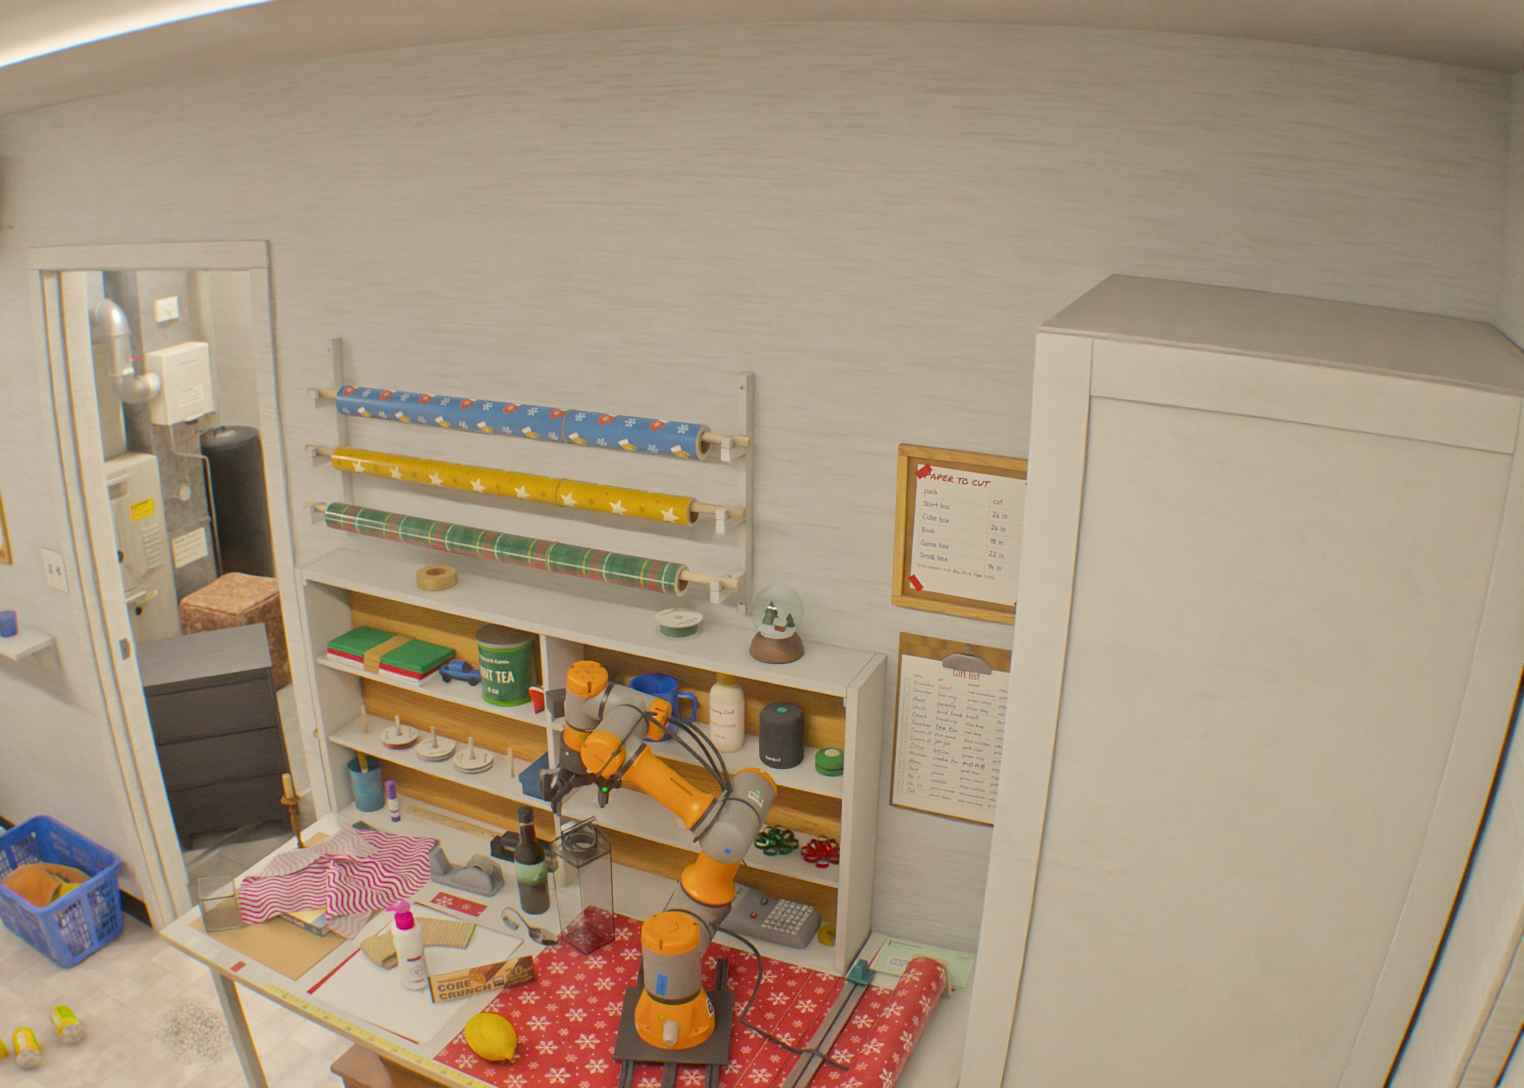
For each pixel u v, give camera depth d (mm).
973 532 1839
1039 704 1275
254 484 5684
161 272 4618
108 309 4338
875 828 2059
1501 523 1027
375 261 2160
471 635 2308
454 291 2105
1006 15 1493
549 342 2055
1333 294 1533
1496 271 1425
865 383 1850
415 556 2320
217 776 3675
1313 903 1213
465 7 1398
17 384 2785
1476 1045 922
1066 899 1336
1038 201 1665
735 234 1863
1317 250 1525
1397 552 1081
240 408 5840
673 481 2035
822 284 1831
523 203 1998
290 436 2376
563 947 2068
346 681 2440
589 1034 1848
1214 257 1588
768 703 2077
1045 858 1331
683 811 1713
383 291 2171
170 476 4848
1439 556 1064
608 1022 1879
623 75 1858
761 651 1930
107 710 3001
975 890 2032
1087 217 1644
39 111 2479
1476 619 1063
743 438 1881
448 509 2251
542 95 1925
